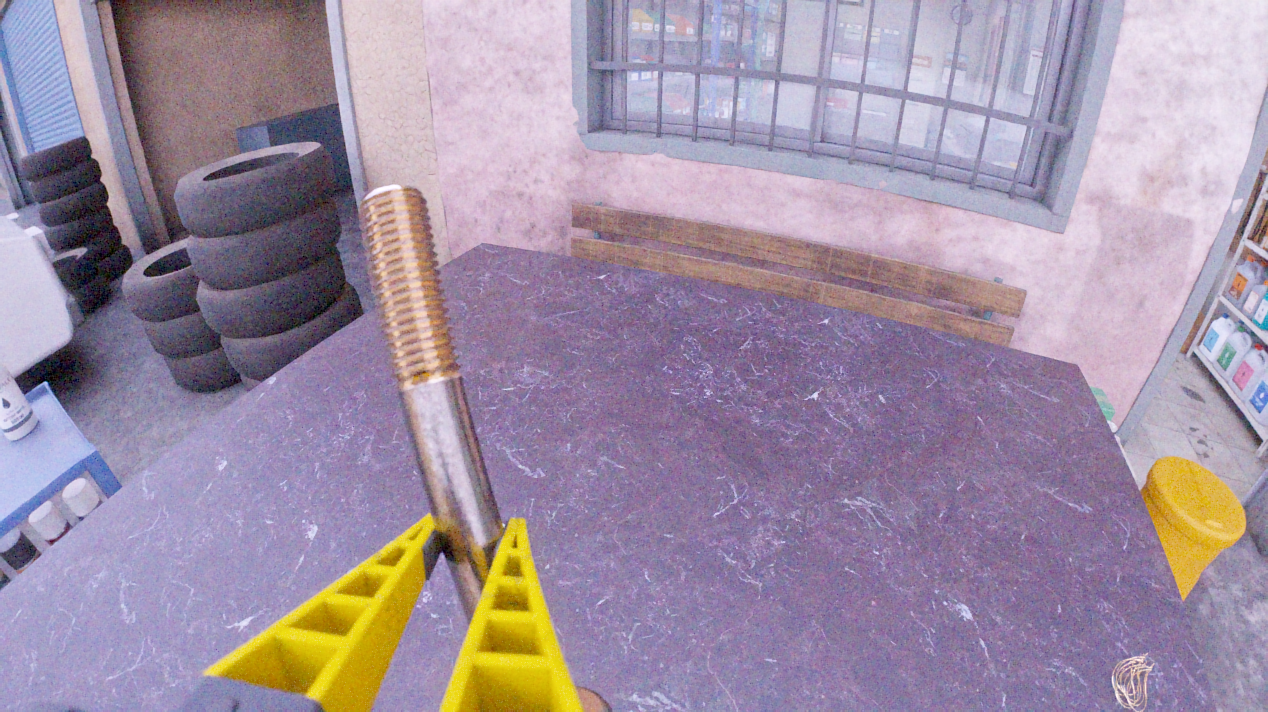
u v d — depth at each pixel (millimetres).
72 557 400
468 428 126
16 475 509
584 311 916
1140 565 456
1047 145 1158
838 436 658
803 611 450
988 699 361
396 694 364
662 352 813
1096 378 1316
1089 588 442
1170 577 435
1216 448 1801
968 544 507
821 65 1236
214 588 416
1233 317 2359
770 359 805
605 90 1574
